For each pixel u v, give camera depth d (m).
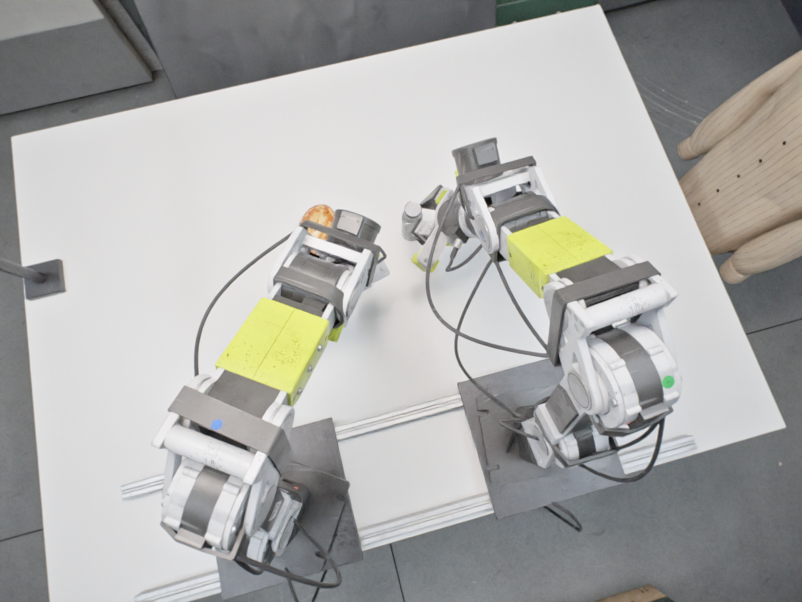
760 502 1.463
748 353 0.750
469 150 0.536
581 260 0.404
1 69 1.577
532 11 1.351
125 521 0.691
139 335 0.755
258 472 0.318
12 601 1.396
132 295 0.771
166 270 0.781
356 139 0.838
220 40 0.971
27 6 1.402
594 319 0.349
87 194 0.812
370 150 0.833
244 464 0.318
